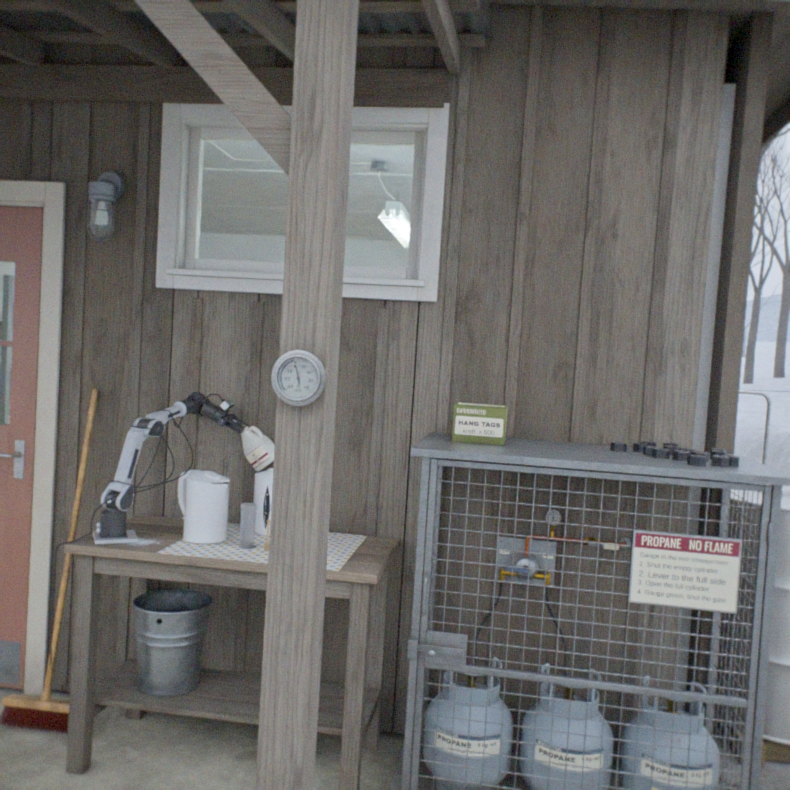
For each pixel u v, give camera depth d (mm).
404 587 3074
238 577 2618
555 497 2974
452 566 3043
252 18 2354
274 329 3109
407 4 2462
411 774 2521
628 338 2911
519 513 2996
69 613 3280
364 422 3071
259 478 2946
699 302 2869
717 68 2829
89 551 2651
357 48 3015
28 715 2996
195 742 2980
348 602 3110
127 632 3251
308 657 1488
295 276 1461
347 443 3084
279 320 3104
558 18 2902
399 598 3079
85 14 2463
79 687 2707
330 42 1434
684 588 2367
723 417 2869
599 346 2927
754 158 2818
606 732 2622
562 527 2975
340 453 3090
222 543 2794
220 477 2816
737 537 3196
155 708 2736
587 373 2938
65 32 3056
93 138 3187
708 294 2999
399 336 3036
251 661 3179
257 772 1512
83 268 3209
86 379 3234
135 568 2671
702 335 3009
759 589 2340
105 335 3214
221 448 3161
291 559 1485
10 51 2981
